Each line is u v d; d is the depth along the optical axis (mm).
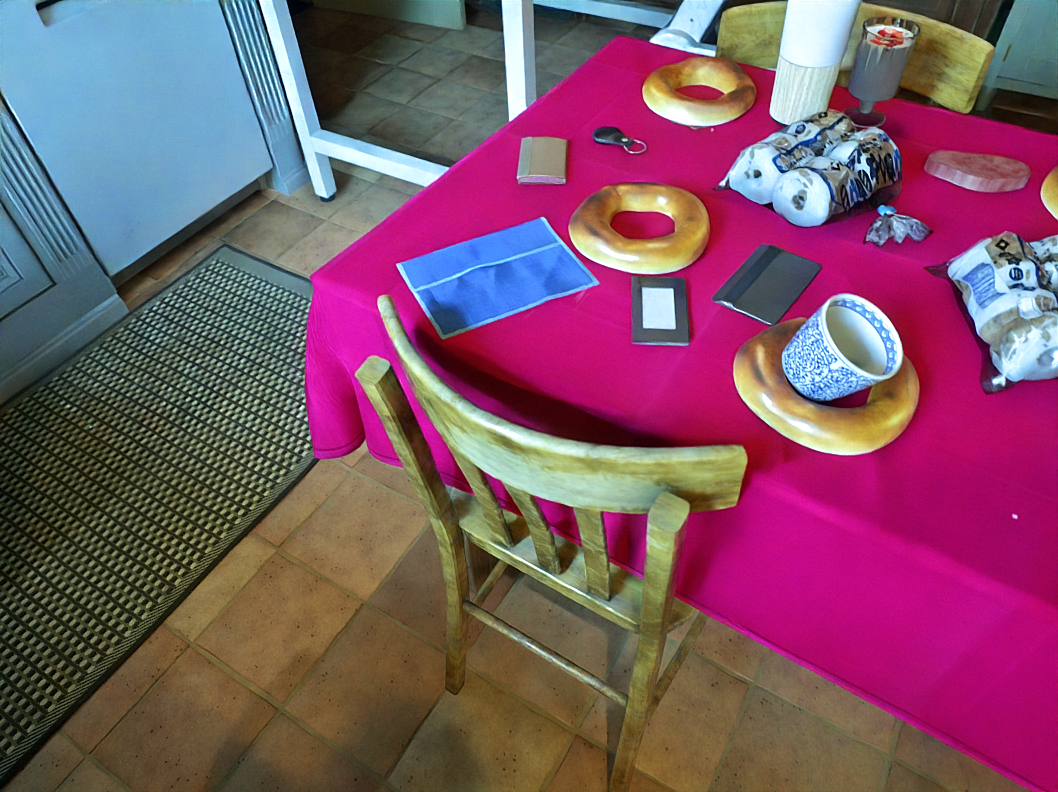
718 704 1246
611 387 717
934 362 722
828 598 688
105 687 1309
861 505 618
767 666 1284
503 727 1236
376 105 2680
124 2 1689
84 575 1454
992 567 576
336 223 2214
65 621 1391
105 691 1305
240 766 1214
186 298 1999
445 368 807
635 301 792
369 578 1429
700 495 624
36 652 1353
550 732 1228
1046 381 700
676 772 1179
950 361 722
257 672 1316
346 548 1475
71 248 1795
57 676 1321
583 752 1205
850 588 658
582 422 724
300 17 3243
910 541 594
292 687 1296
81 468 1630
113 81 1734
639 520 781
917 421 675
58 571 1462
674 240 818
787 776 1169
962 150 964
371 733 1239
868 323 676
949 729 713
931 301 779
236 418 1707
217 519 1526
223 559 1470
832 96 1071
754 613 776
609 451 583
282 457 1626
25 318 1762
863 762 1178
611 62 1171
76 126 1700
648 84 1068
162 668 1327
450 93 2715
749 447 662
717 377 720
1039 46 2265
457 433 663
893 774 1165
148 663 1335
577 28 3038
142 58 1772
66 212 1754
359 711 1263
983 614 586
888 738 1198
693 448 583
